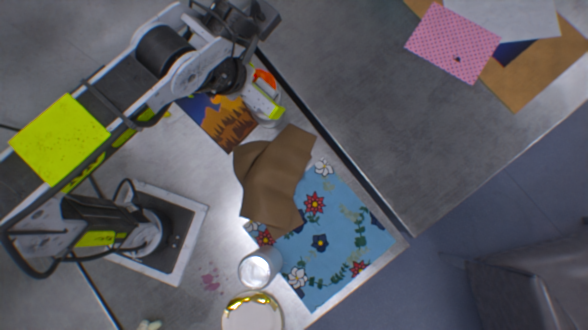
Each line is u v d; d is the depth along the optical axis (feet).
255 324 2.515
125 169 2.757
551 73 2.751
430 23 2.863
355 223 2.586
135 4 2.396
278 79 3.090
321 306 2.521
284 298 2.544
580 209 5.345
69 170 1.167
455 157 2.705
